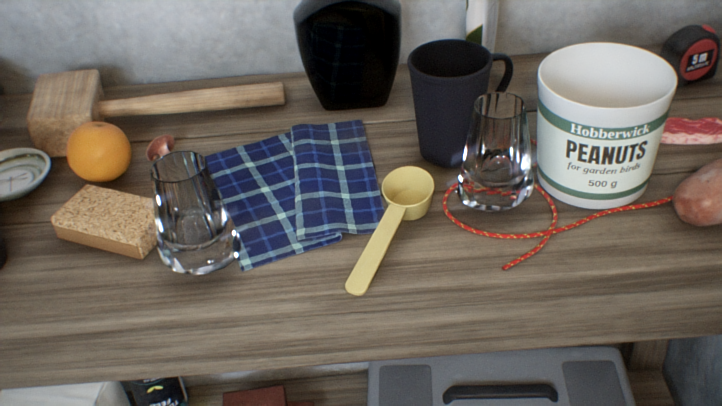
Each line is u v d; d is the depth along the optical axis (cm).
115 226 79.5
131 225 79.5
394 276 75.5
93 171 87.0
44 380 81.2
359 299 75.2
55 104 93.5
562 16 106.0
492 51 99.1
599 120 73.8
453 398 115.3
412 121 96.6
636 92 83.5
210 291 75.6
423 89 82.1
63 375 80.9
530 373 119.7
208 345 79.0
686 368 140.6
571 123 75.5
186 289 76.0
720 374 126.7
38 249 82.1
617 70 83.6
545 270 74.8
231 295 74.9
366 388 142.0
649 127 75.0
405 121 97.2
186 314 75.4
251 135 96.4
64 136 92.9
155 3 102.4
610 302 77.7
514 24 106.5
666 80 78.7
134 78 109.0
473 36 93.5
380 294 74.9
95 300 75.6
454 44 86.5
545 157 81.4
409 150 91.8
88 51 106.2
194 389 144.4
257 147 94.1
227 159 92.5
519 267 75.4
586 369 119.3
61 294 76.6
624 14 106.3
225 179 89.5
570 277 74.6
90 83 97.4
